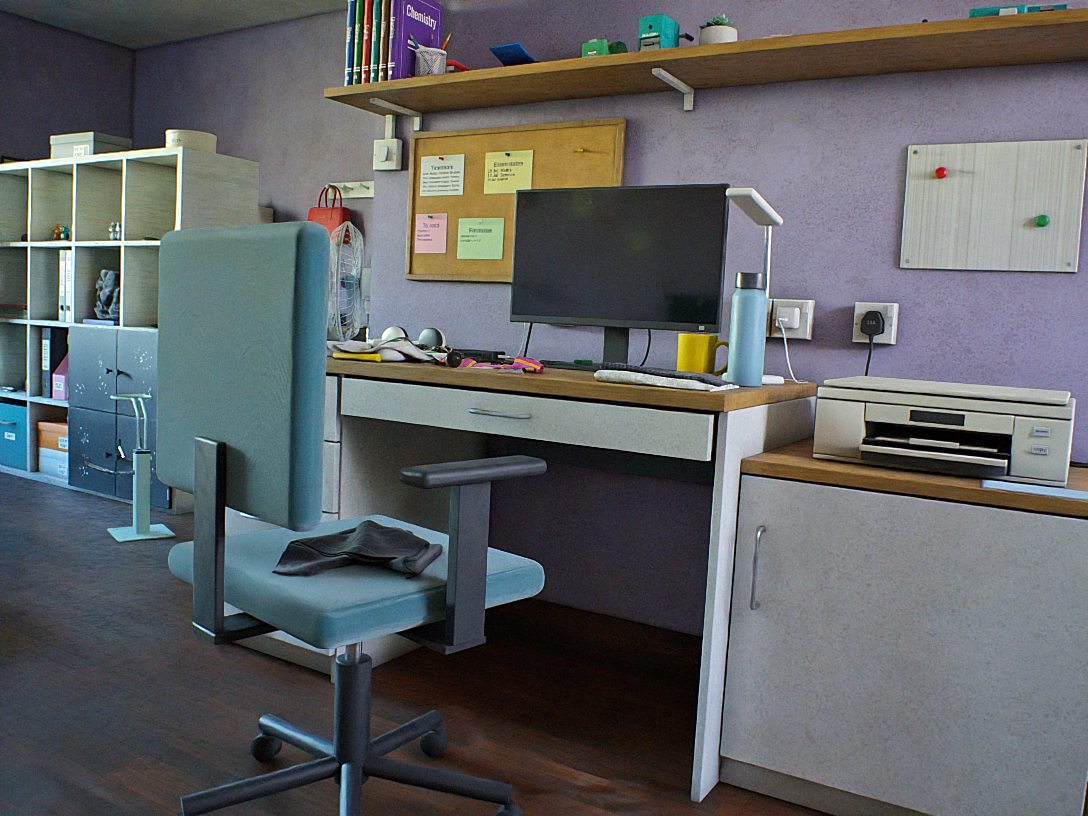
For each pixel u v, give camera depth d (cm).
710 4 215.0
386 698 202.7
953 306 191.4
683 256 201.6
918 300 194.9
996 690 145.1
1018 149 182.7
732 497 163.5
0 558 291.0
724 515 160.7
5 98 563.0
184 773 164.5
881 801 157.2
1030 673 142.4
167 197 390.6
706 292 199.4
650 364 227.9
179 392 137.0
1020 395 151.2
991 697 145.6
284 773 146.7
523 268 223.0
